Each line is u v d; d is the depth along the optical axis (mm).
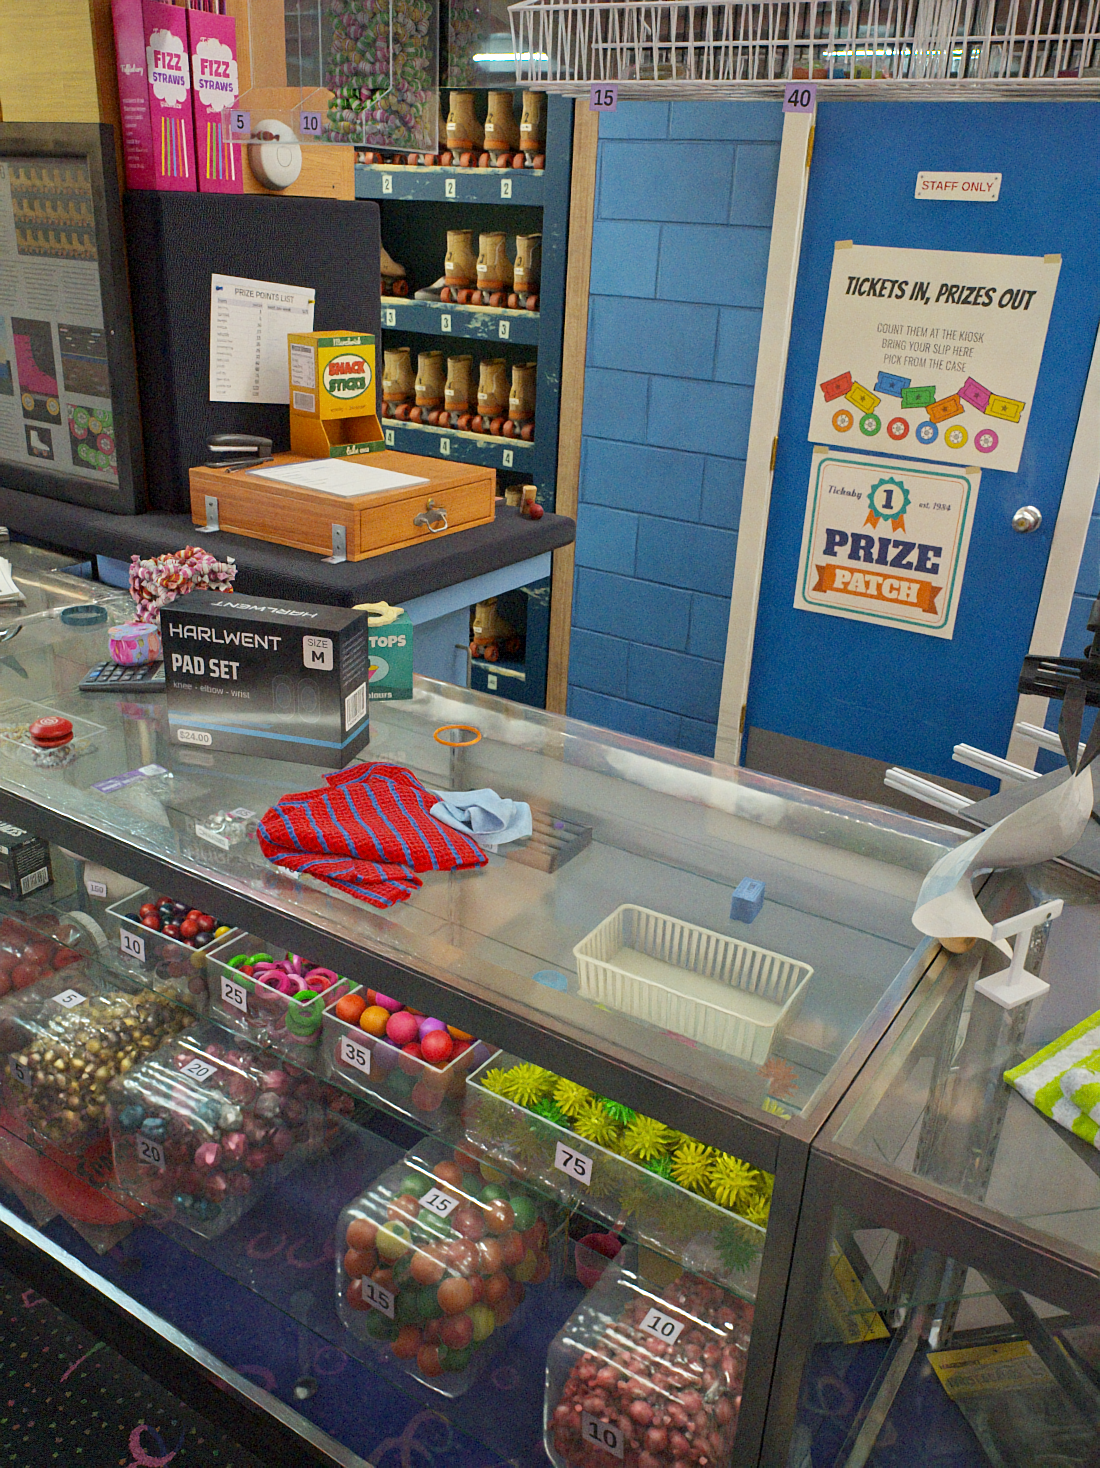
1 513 2567
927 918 1231
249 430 2545
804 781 3685
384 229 4370
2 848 1939
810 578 3472
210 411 2446
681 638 3766
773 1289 1056
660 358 3516
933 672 3361
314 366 2446
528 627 4072
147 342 2343
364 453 2557
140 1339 1827
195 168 2302
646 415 3597
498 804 1444
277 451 2626
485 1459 1576
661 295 3455
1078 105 2769
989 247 2958
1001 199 2912
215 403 2452
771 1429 1109
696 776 1649
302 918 1257
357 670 1589
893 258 3085
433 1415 1630
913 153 2987
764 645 3619
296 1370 1683
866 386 3220
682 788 1668
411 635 1788
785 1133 996
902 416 3192
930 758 3443
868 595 3394
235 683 1580
